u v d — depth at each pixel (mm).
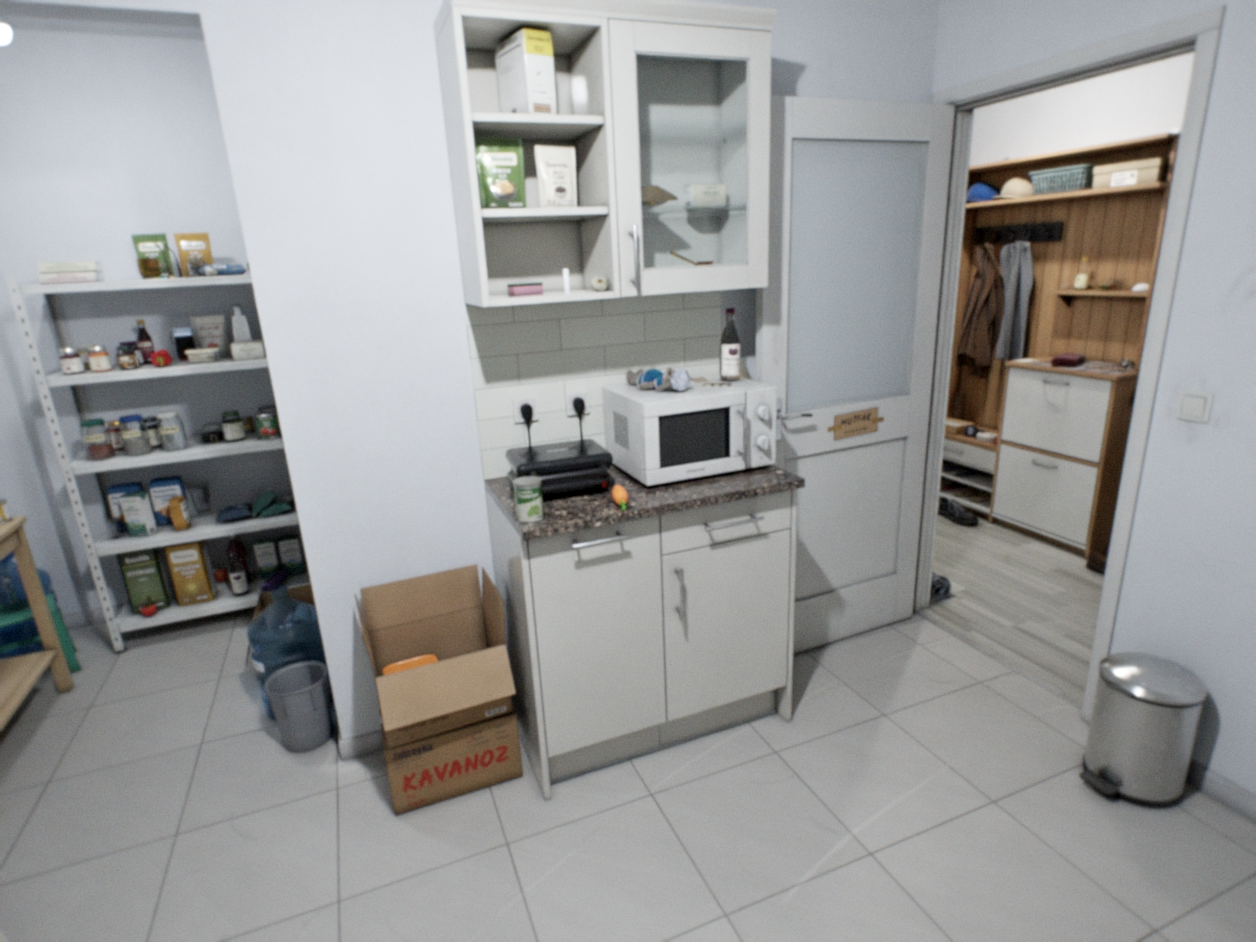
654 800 2124
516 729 2190
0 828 2140
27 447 3131
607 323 2319
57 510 3235
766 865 1877
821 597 2826
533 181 2093
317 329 2005
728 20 1913
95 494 3275
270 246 1909
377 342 2074
